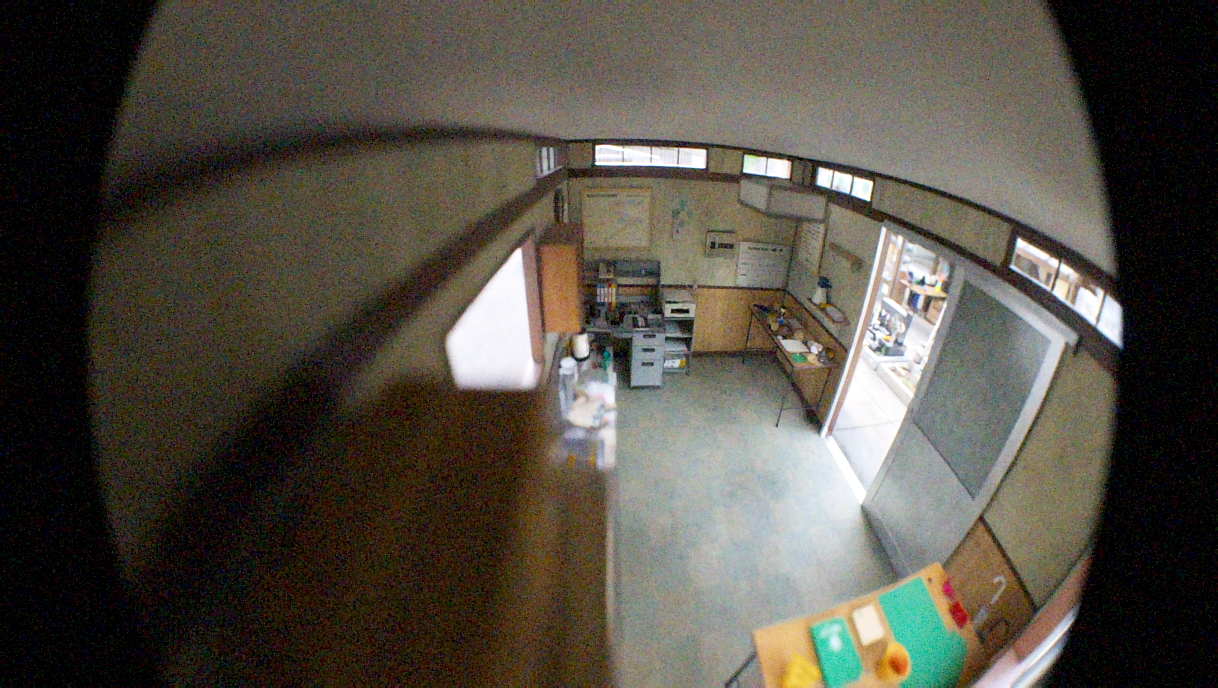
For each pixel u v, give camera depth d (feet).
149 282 0.405
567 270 6.880
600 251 12.809
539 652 1.040
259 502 0.862
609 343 12.775
